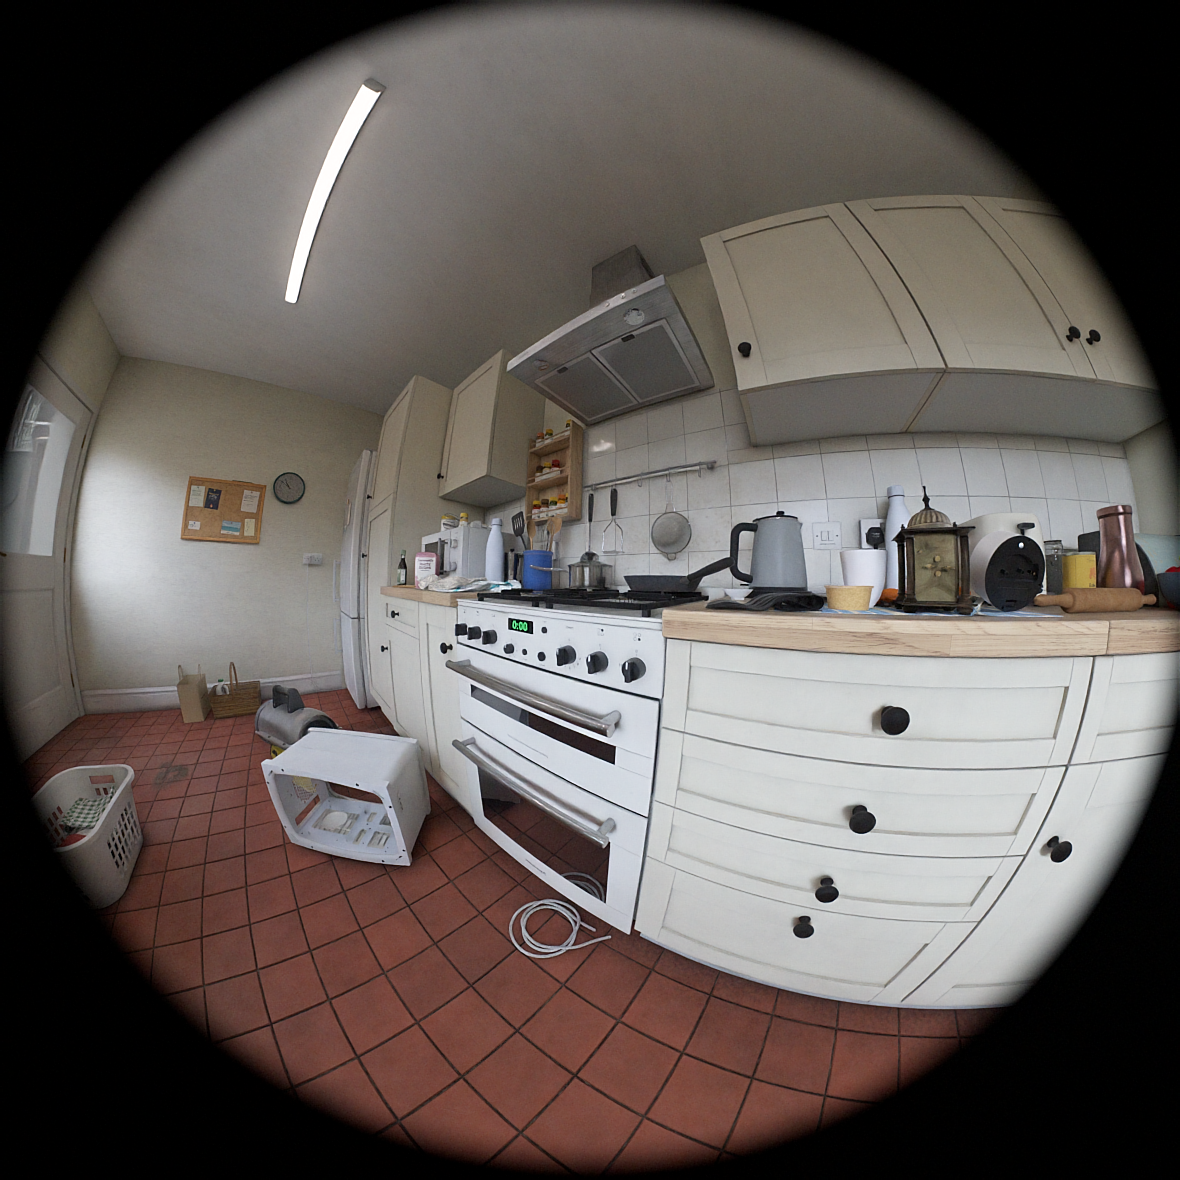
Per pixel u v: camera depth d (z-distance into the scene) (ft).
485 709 2.166
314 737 2.294
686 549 3.166
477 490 4.464
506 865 2.202
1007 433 1.025
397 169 1.097
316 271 2.078
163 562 2.592
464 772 2.480
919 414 1.432
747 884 0.935
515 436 4.157
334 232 1.602
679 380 2.839
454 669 2.079
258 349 2.975
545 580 3.558
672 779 1.240
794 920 0.742
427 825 2.572
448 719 2.677
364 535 5.207
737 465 2.808
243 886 0.827
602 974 1.096
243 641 4.166
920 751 0.621
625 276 2.736
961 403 1.077
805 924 0.661
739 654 1.100
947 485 1.532
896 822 0.625
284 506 4.957
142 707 1.842
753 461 2.703
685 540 3.173
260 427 4.145
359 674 5.064
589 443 4.025
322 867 1.510
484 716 2.178
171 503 2.647
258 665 4.416
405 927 1.246
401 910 1.401
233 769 2.141
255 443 4.126
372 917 1.225
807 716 0.935
